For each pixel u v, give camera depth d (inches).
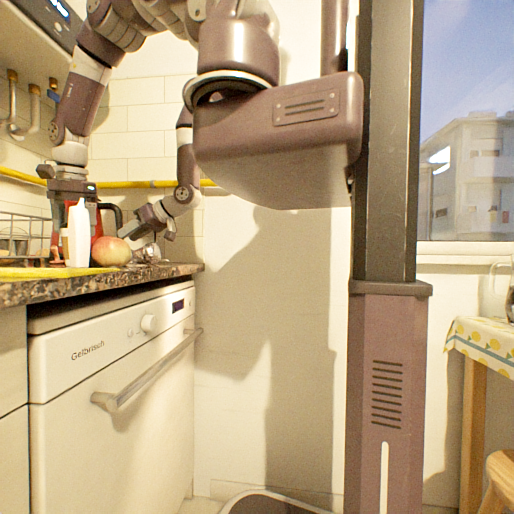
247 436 38.32
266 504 28.22
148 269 23.01
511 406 33.90
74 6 29.94
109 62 20.71
